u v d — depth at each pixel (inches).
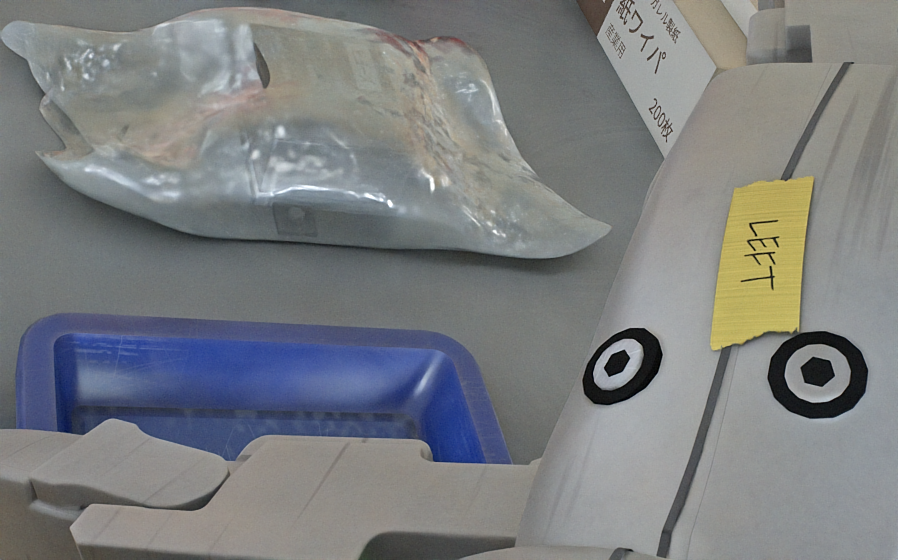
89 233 26.74
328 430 24.83
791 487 3.96
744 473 4.02
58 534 5.88
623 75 39.17
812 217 4.61
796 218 4.60
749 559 3.81
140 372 23.40
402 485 5.36
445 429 24.92
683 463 4.12
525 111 36.07
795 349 4.22
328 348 24.50
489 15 39.52
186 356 23.54
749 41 7.09
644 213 5.14
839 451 4.01
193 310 26.14
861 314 4.25
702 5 37.26
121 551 5.28
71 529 5.44
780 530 3.86
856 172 4.76
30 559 6.14
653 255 4.81
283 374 24.47
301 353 24.35
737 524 3.90
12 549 6.23
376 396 25.48
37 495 5.94
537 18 40.44
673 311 4.55
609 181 34.88
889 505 3.93
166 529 5.33
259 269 27.69
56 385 21.72
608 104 37.94
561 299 30.42
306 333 24.48
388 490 5.34
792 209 4.65
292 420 24.71
